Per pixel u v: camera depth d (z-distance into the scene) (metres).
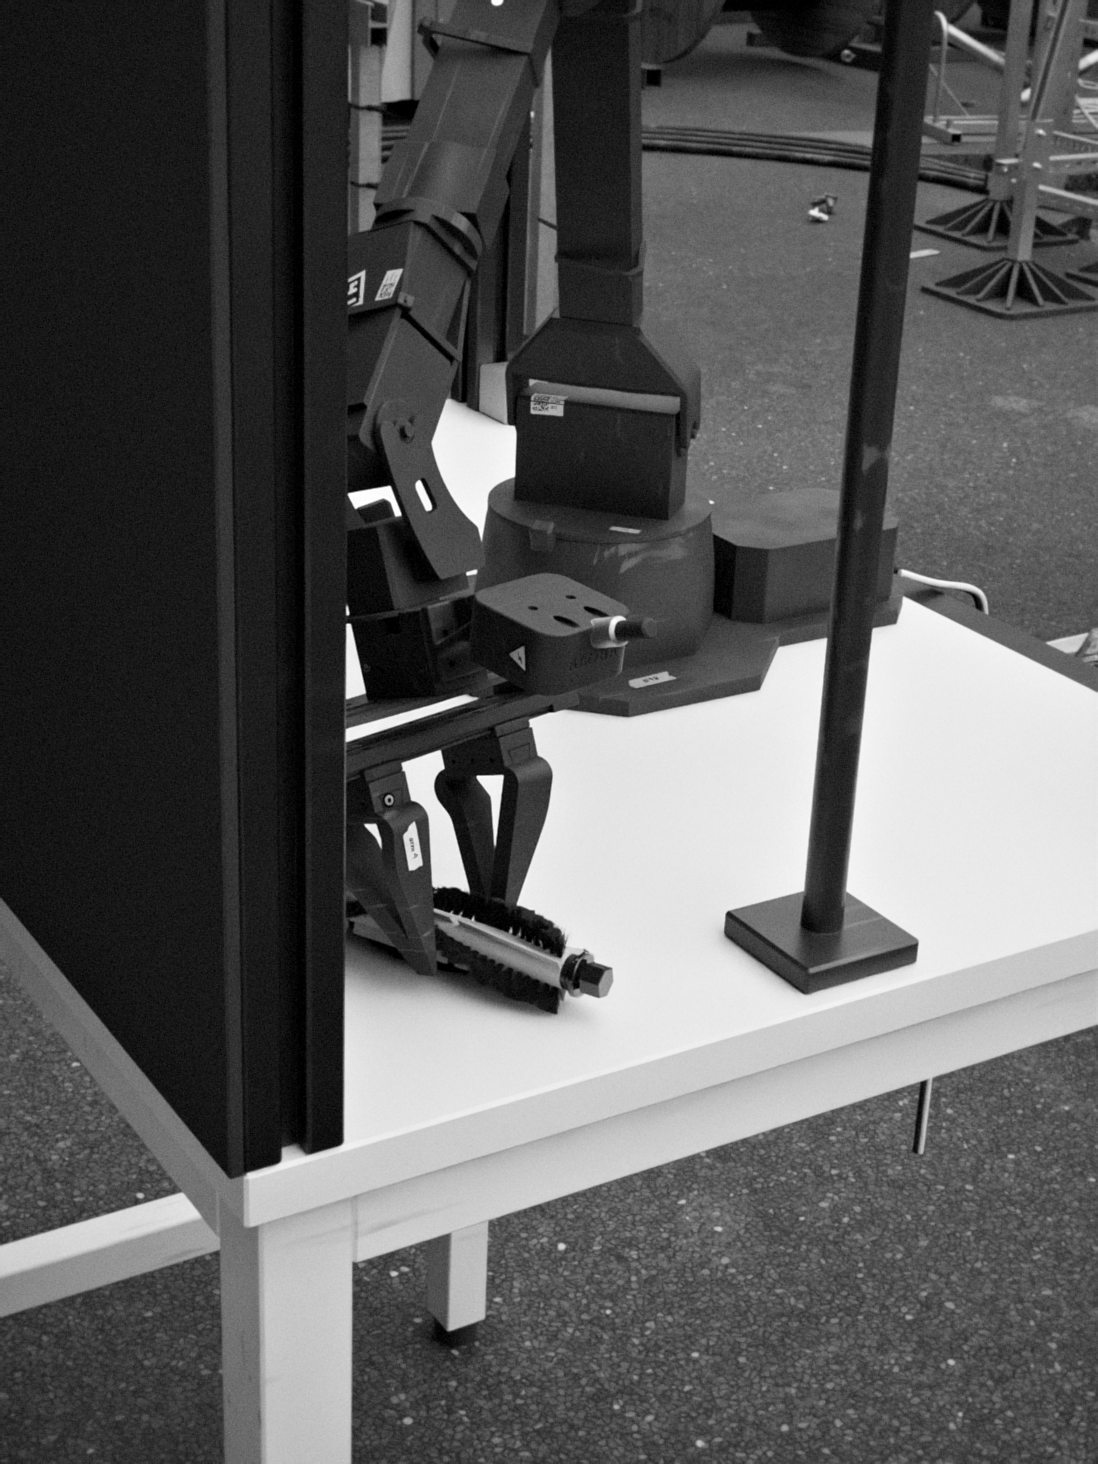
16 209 0.839
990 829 1.118
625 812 1.120
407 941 0.945
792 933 0.989
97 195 0.769
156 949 0.852
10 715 0.955
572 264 1.208
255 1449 0.906
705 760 1.179
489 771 0.962
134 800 0.844
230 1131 0.822
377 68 4.568
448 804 0.984
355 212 4.675
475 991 0.959
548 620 0.858
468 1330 2.077
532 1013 0.944
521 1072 0.903
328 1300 0.888
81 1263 1.827
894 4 0.841
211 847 0.786
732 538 1.328
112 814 0.868
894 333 0.888
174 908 0.828
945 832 1.113
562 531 1.241
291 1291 0.877
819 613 1.351
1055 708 1.259
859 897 1.048
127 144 0.739
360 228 4.676
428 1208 0.898
